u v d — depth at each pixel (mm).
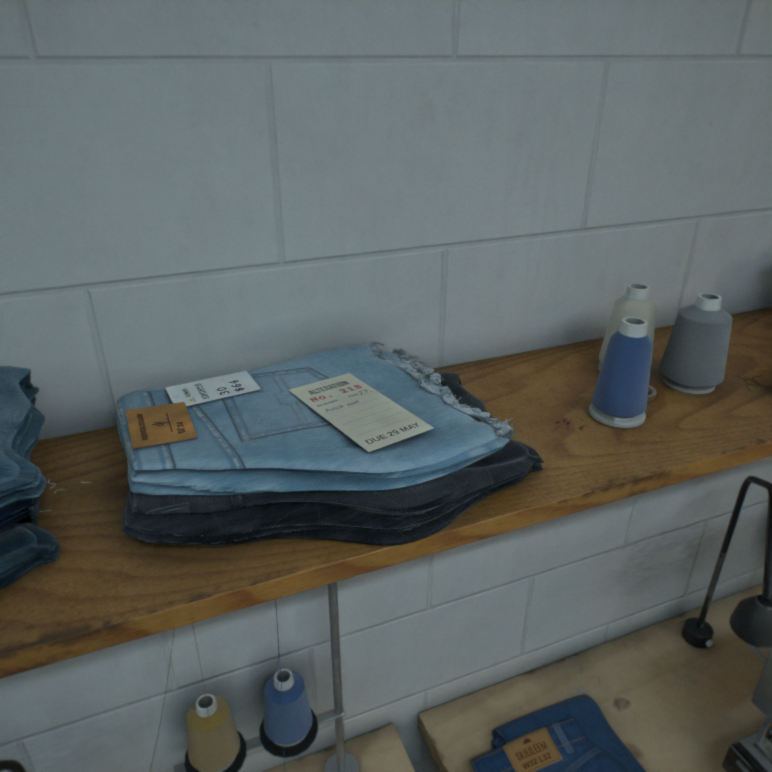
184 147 627
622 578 1246
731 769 1028
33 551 517
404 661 1102
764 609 865
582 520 1120
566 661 1280
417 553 563
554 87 747
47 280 632
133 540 555
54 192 602
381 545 549
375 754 1111
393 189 727
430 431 615
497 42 699
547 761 1066
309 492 550
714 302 754
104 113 590
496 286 837
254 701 1004
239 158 650
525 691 1220
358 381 681
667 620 1373
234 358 742
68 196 608
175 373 723
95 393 699
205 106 618
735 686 1230
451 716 1174
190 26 586
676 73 801
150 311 683
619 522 1163
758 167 919
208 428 587
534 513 600
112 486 623
